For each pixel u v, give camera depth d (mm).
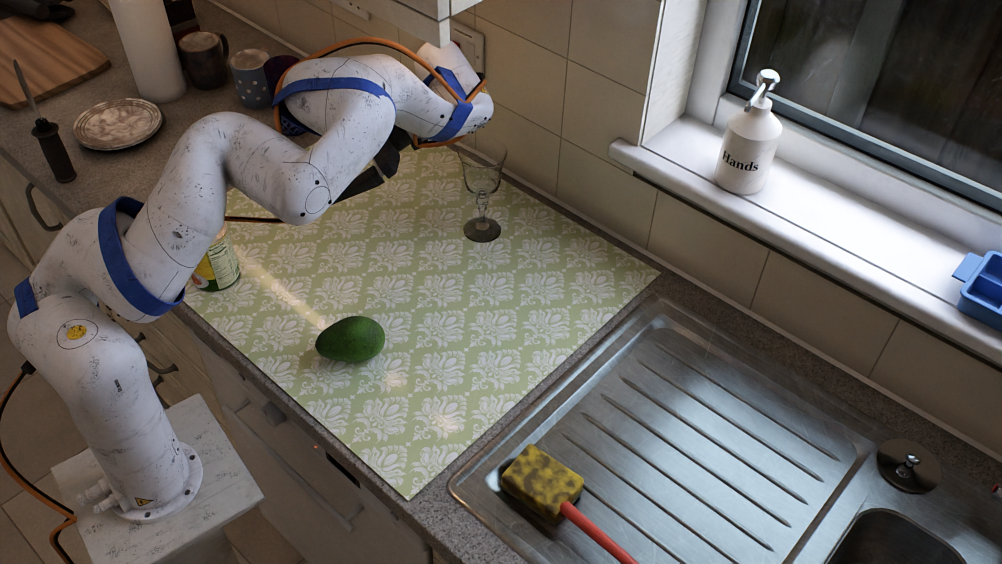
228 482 1153
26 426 2248
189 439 1200
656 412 1207
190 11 1748
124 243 927
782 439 1178
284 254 1414
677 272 1398
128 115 1673
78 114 1690
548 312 1331
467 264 1404
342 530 1505
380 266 1397
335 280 1373
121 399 954
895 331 1164
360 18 1641
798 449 1167
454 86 1170
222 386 1549
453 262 1406
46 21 1913
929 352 1143
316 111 989
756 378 1250
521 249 1431
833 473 1141
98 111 1670
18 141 1625
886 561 1147
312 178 948
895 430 1187
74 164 1578
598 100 1318
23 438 2221
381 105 988
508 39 1385
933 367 1152
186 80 1781
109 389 928
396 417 1188
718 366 1268
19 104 1695
